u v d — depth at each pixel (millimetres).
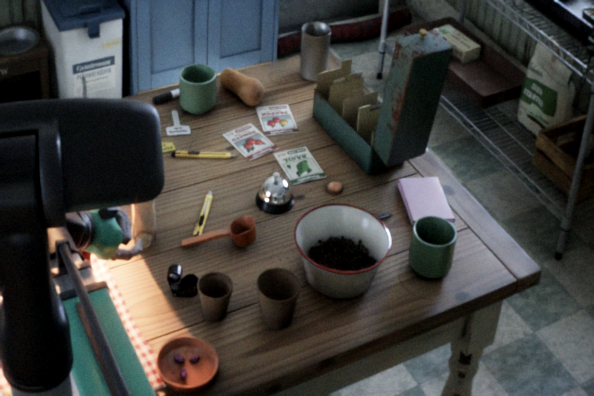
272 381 1579
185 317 1677
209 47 3611
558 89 3243
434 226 1826
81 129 663
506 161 3543
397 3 4520
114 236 1570
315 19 4318
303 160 2072
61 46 3301
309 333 1667
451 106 3824
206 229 1872
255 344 1638
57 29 3299
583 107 3549
